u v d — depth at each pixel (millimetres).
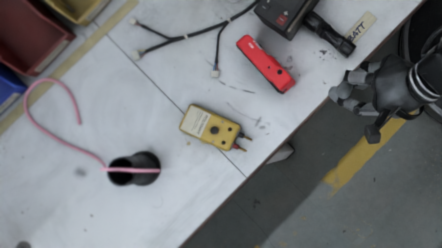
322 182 1777
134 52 1009
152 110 1004
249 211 1768
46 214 985
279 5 929
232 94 1007
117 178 924
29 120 1003
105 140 999
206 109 991
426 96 766
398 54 1734
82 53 1015
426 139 1791
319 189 1775
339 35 993
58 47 991
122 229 981
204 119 978
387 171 1780
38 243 979
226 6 1025
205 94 1007
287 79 946
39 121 1003
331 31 991
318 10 1023
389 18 1021
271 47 1016
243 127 1000
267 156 994
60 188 990
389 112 790
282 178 1779
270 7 928
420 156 1785
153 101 1006
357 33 1017
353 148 1788
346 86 851
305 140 1792
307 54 1014
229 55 1015
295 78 1009
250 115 1002
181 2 1026
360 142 1790
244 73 1011
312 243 1756
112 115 1004
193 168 992
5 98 970
